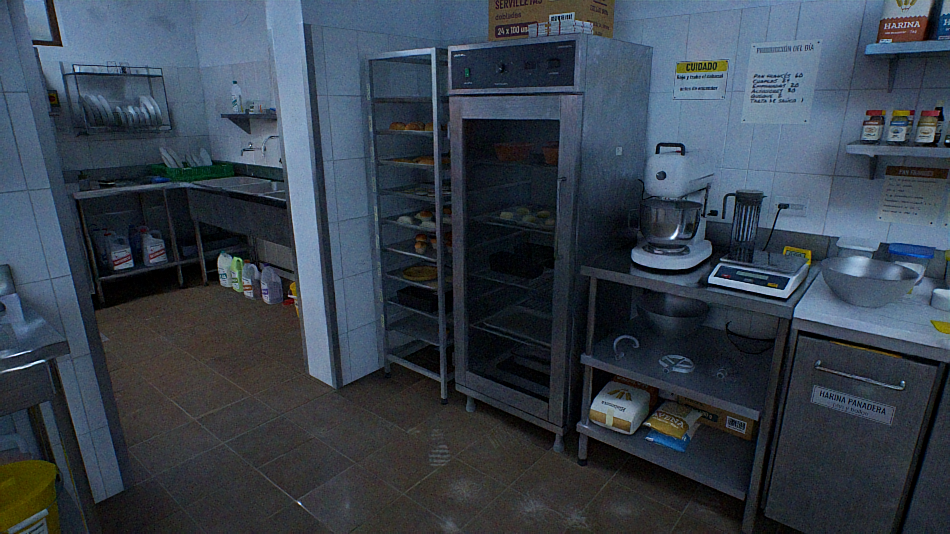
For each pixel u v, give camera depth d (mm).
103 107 4235
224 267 4491
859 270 1699
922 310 1551
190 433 2509
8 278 1713
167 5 4620
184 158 4958
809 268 1955
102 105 4232
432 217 2821
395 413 2667
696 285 1778
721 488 1875
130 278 4794
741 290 1727
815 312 1545
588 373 2139
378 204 2729
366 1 2592
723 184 2233
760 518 1974
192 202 4276
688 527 1934
